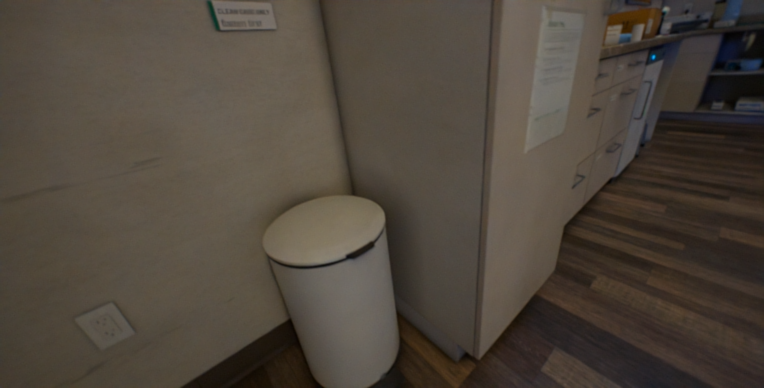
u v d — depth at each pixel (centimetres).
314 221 73.4
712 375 82.9
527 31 50.7
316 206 81.4
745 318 97.8
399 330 107.0
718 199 166.1
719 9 301.9
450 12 50.8
